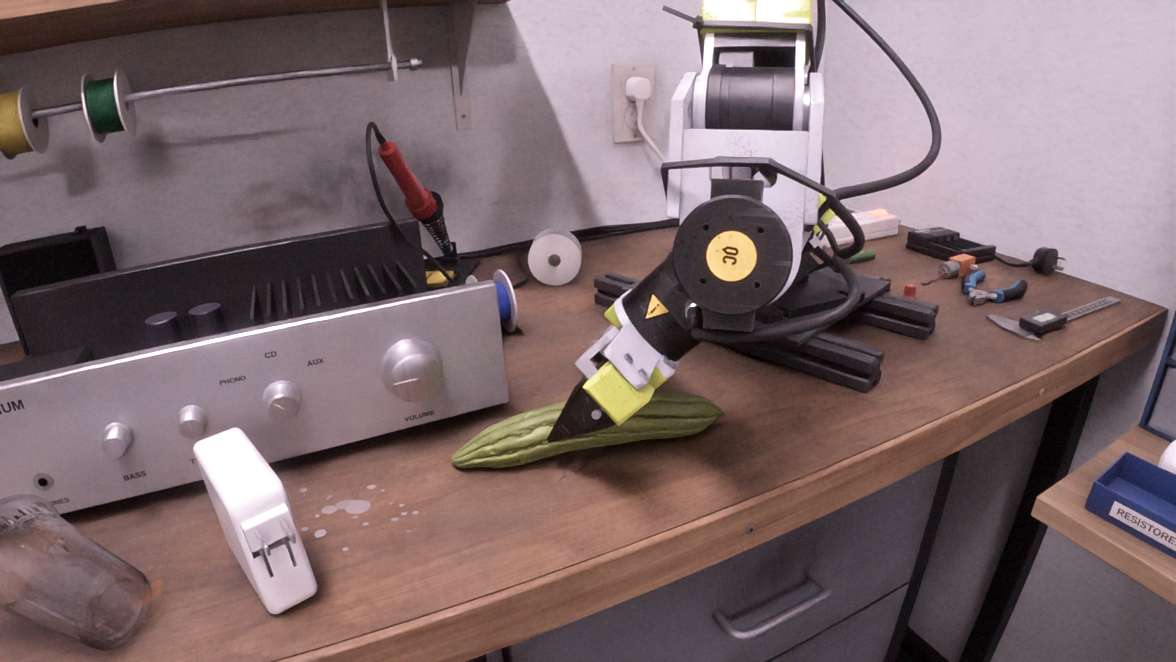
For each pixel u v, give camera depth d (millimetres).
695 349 594
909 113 952
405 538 366
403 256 672
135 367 358
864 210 1089
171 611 308
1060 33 695
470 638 323
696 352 588
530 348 611
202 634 294
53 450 348
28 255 596
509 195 928
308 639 295
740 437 453
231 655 283
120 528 370
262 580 293
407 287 586
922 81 914
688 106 350
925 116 926
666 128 1000
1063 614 842
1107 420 748
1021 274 764
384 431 452
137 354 360
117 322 560
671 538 362
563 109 916
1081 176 721
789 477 406
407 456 447
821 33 414
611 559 347
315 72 580
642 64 934
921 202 973
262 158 764
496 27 832
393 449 456
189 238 757
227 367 385
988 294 674
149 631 293
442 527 375
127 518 380
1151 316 621
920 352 567
